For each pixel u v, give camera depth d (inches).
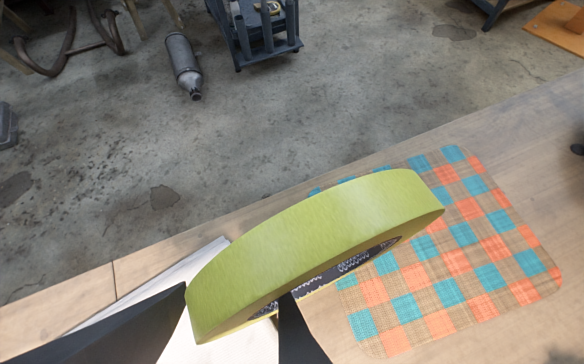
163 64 63.49
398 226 3.21
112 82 61.53
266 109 55.92
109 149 53.11
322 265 2.98
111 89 60.54
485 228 7.73
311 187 8.60
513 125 9.32
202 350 6.49
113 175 50.39
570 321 6.66
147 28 69.93
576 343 6.45
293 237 2.99
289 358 2.61
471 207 8.03
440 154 8.88
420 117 53.25
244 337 6.54
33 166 52.10
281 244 3.00
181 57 57.24
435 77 57.83
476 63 59.15
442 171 8.60
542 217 7.84
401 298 7.01
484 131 9.27
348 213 3.07
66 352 2.76
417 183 3.88
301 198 8.45
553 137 9.04
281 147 51.53
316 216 3.06
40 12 75.33
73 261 43.45
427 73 58.46
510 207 7.98
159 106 57.61
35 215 47.41
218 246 7.65
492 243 7.53
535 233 7.65
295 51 62.85
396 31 65.08
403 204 3.33
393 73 58.91
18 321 7.22
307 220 3.05
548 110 9.54
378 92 56.65
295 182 48.05
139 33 66.01
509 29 63.61
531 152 8.82
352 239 2.92
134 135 54.40
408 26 65.71
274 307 5.68
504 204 8.02
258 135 53.04
